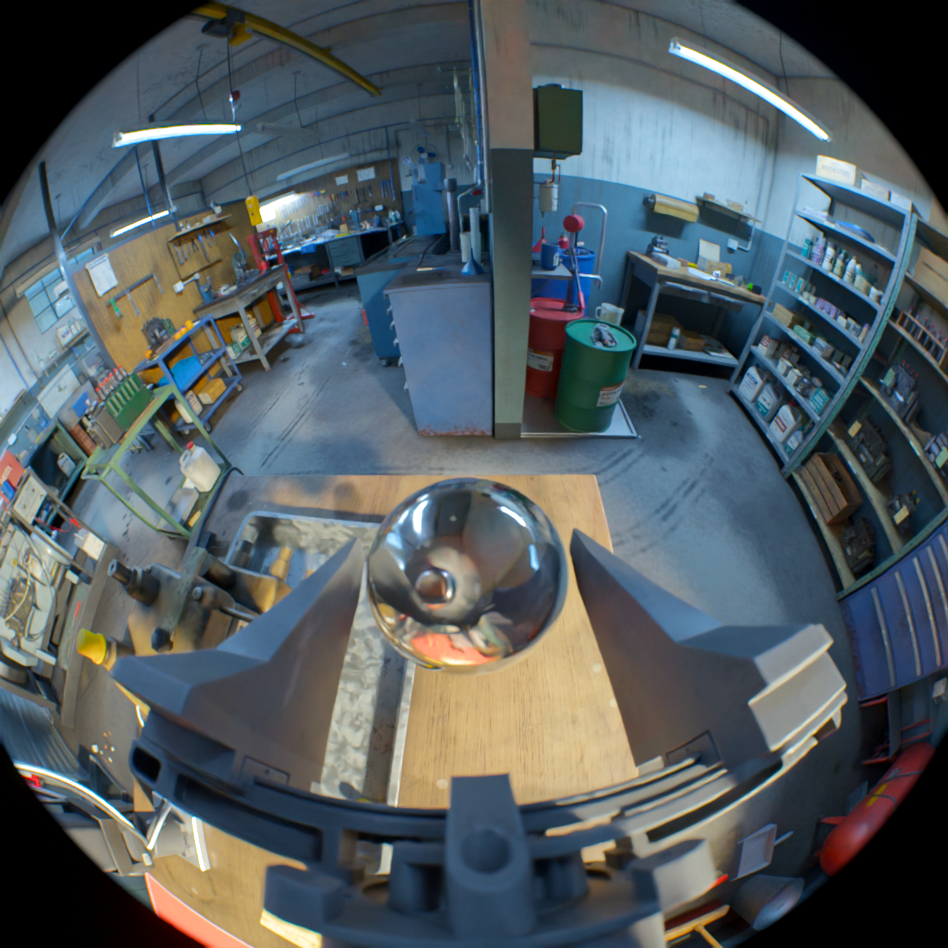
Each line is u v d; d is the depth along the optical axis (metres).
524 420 1.896
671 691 0.051
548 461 1.677
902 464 0.622
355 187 3.624
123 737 0.547
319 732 0.062
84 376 1.881
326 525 0.342
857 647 0.632
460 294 1.186
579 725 0.218
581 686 0.242
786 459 1.458
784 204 1.029
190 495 1.480
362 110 2.504
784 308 1.278
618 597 0.075
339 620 0.082
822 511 1.137
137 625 0.117
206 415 1.996
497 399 1.577
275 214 3.762
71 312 1.402
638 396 2.038
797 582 1.035
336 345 2.823
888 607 0.492
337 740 0.212
